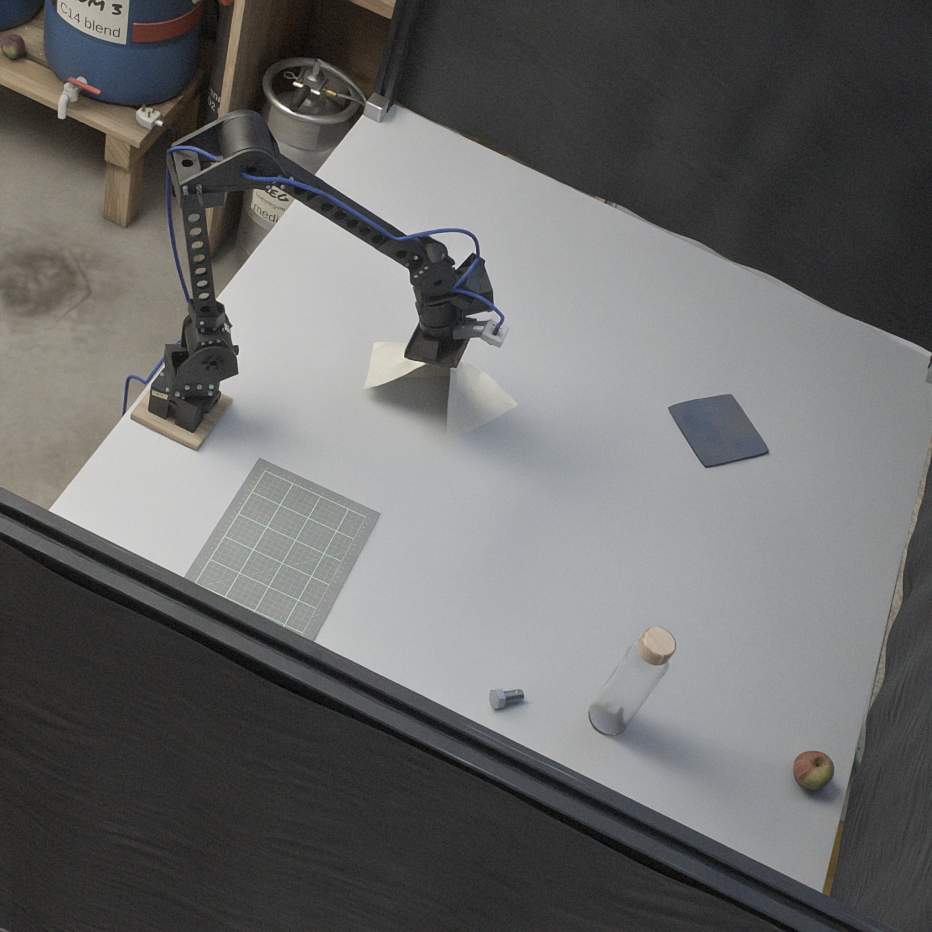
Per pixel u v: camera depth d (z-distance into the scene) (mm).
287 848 1330
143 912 1581
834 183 2766
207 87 3943
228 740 1224
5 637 1259
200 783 1303
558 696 2229
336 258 2685
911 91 2579
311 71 3450
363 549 2304
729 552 2492
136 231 3835
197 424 2341
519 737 2169
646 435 2610
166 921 1571
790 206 2834
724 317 2856
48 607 1183
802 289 2956
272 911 1444
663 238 2956
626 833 1128
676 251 2941
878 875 1980
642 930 1189
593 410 2614
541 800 1128
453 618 2268
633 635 2335
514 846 1174
